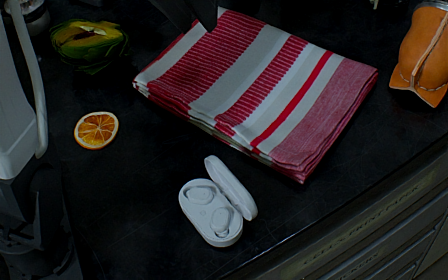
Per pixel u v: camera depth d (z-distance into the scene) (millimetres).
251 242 486
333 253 646
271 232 492
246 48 659
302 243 591
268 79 621
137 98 634
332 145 556
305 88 606
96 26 683
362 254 729
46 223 418
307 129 561
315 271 656
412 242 850
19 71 686
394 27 672
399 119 569
